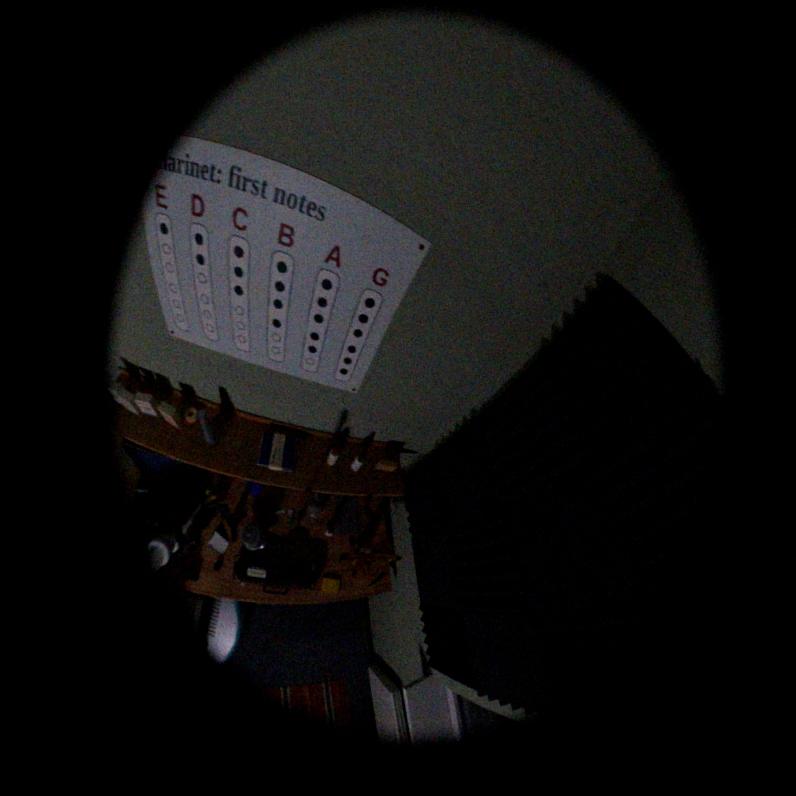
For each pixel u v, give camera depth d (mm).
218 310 295
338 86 135
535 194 268
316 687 567
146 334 245
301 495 870
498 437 585
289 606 860
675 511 143
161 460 402
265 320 348
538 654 247
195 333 305
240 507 645
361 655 863
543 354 504
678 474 157
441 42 108
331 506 932
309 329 392
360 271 333
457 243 330
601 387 349
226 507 523
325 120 162
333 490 613
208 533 485
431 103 169
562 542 335
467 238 325
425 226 301
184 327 284
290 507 802
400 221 289
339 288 347
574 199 268
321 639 822
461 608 500
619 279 333
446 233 314
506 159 228
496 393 664
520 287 413
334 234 278
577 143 192
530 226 313
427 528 770
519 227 314
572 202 273
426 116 182
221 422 481
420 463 954
